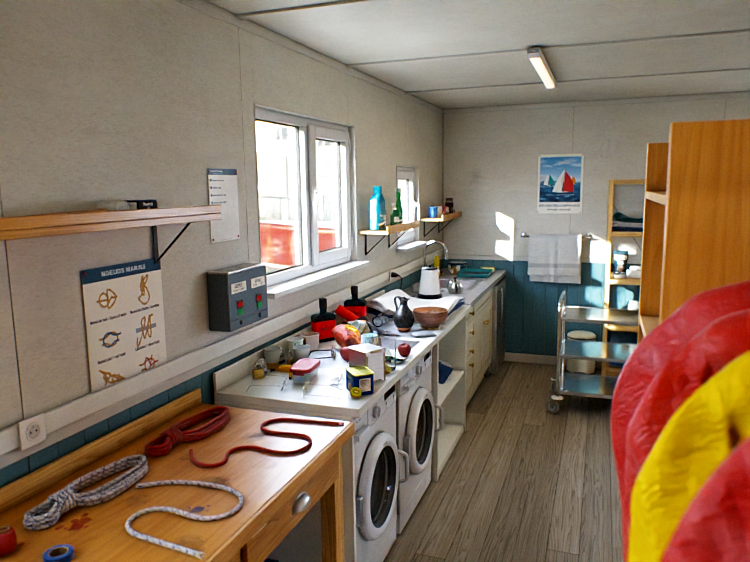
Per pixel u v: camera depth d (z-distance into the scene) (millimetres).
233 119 2624
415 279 5301
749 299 1019
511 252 5938
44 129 1742
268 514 1640
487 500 3428
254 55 2760
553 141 5661
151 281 2173
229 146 2604
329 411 2349
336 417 2342
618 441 1172
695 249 1282
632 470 948
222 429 2156
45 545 1468
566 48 3303
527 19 2752
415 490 3319
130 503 1658
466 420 4592
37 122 1720
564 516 3252
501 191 5887
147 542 1474
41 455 1769
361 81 3973
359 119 3965
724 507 535
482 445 4149
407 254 5064
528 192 5803
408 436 3064
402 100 4785
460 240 6092
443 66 3819
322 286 3532
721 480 538
